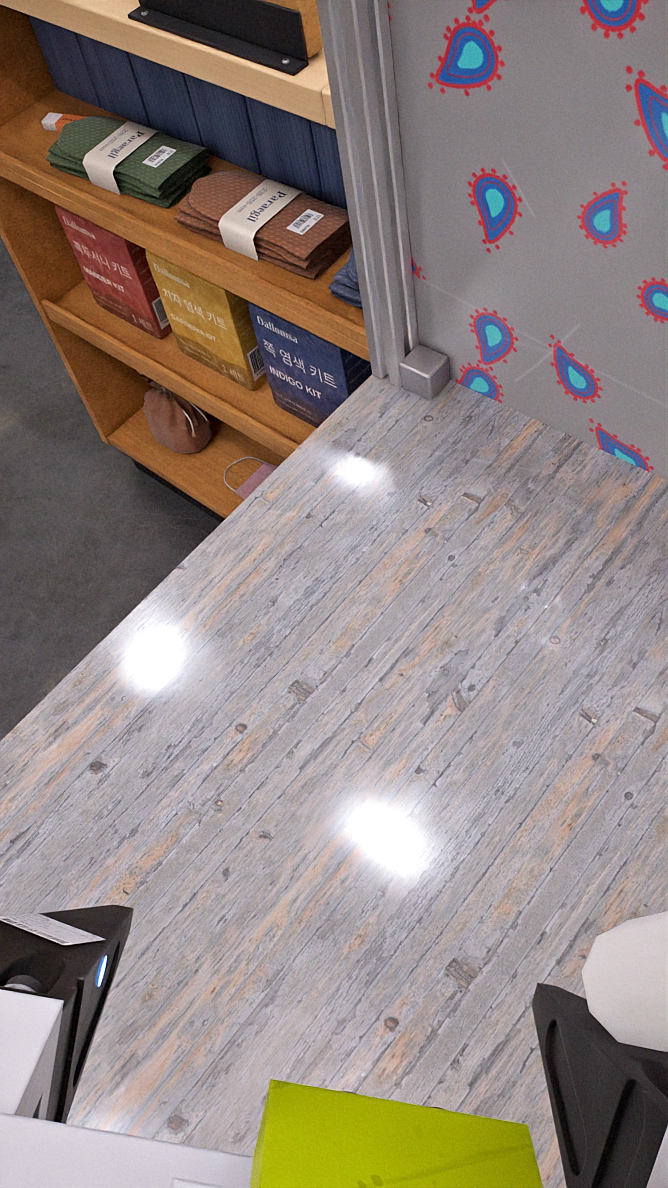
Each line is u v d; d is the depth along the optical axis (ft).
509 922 1.828
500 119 1.894
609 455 2.391
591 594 2.186
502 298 2.249
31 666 5.207
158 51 2.743
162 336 4.581
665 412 2.170
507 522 2.325
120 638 2.300
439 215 2.190
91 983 0.490
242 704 2.159
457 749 2.030
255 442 5.417
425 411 2.554
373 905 1.880
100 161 3.735
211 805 2.039
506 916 1.835
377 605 2.250
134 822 2.042
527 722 2.041
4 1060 0.373
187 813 2.037
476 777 1.991
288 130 3.439
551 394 2.378
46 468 5.984
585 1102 0.519
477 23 1.776
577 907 1.826
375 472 2.466
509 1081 1.685
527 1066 1.694
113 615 5.313
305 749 2.078
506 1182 0.318
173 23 2.677
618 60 1.650
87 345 5.153
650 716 2.010
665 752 1.964
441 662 2.146
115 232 3.749
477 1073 1.699
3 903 1.987
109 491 5.809
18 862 2.030
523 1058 1.701
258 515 2.443
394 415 2.562
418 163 2.118
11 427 6.223
